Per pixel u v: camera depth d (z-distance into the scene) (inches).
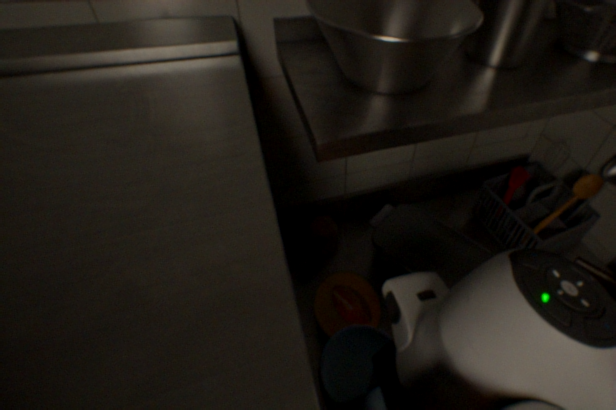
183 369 7.74
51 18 18.97
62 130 13.63
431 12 21.66
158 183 11.85
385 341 20.16
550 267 8.59
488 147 41.36
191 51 18.56
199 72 17.67
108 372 7.61
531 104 19.65
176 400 7.31
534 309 7.64
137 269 9.46
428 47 15.89
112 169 12.21
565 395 7.80
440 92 19.96
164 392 7.40
